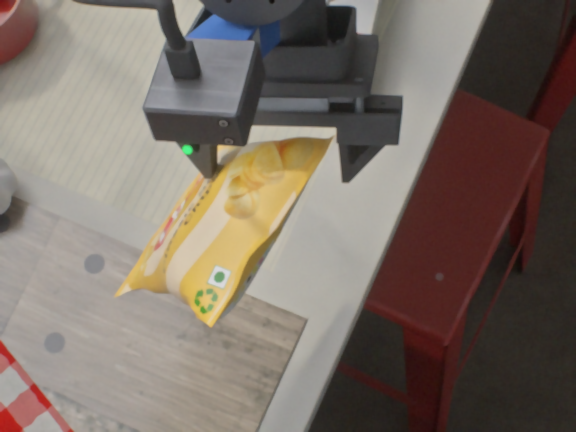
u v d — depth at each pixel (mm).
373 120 578
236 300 608
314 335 852
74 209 897
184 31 948
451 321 1147
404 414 1566
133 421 833
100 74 938
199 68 484
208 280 598
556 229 1648
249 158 626
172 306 863
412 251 1175
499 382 1574
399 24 940
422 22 940
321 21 583
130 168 907
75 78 938
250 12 508
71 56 945
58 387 845
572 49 1452
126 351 852
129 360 850
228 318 857
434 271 1167
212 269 599
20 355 855
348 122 580
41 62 945
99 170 907
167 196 896
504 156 1207
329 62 570
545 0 1783
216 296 592
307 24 574
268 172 613
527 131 1216
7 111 931
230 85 478
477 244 1174
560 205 1661
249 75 482
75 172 908
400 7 946
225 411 832
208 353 849
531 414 1556
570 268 1626
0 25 890
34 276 877
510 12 1778
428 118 909
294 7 505
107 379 845
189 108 474
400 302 1157
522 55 1750
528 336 1595
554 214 1657
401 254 1175
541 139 1212
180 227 637
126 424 833
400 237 1181
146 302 865
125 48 945
